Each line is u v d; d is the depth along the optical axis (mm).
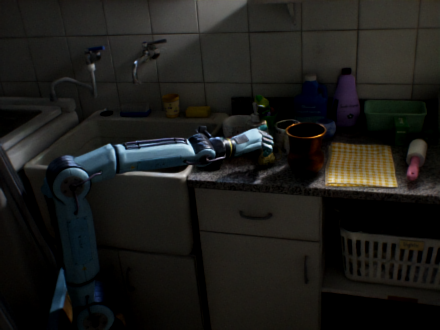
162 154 1379
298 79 1950
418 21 1739
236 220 1636
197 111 2044
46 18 2143
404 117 1709
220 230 1673
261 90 2013
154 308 1940
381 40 1801
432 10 1711
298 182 1514
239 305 1796
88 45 2143
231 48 1971
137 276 1889
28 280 1936
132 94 2189
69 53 2187
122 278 1917
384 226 1795
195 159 1429
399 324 1834
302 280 1667
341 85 1793
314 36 1861
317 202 1522
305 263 1603
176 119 2072
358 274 1706
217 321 1862
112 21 2063
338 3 1786
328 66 1895
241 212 1606
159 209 1699
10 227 1827
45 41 2194
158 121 2090
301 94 1859
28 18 2167
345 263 1756
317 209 1533
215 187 1575
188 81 2086
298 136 1571
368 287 1667
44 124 2027
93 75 2132
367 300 2068
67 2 2082
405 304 1926
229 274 1745
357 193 1446
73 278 1389
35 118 2019
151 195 1679
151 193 1675
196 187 1595
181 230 1716
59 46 2185
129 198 1713
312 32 1856
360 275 1678
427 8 1713
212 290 1801
